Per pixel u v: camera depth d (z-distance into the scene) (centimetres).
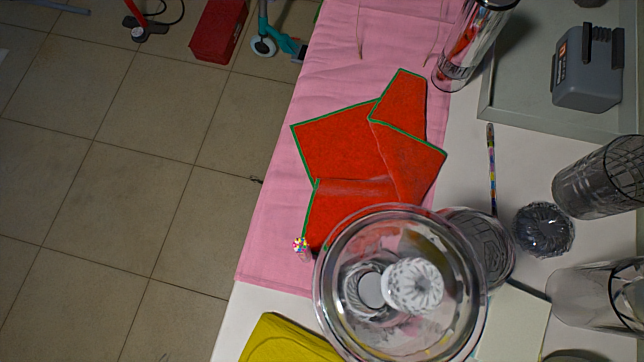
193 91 159.7
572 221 46.8
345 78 54.8
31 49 170.4
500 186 48.6
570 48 49.6
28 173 150.3
